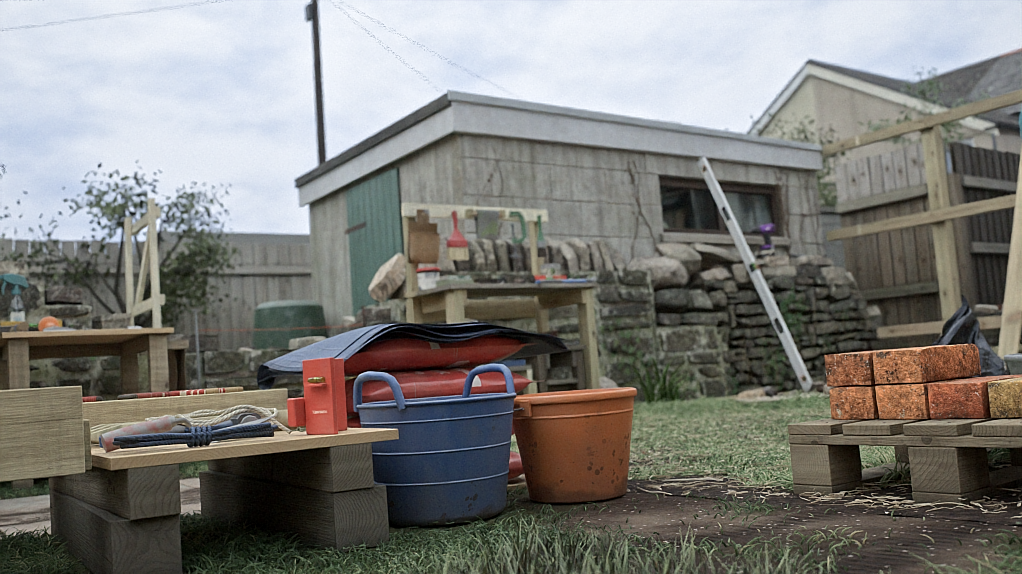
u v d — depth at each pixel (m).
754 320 6.092
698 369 5.571
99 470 1.484
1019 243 5.874
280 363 2.154
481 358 2.201
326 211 7.001
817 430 1.723
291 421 1.589
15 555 1.639
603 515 1.709
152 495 1.339
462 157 5.420
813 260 6.704
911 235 7.508
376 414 1.718
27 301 3.603
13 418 1.246
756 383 6.029
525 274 5.019
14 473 1.238
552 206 5.757
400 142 5.888
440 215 4.496
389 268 4.685
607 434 1.878
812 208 7.254
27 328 3.029
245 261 8.896
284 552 1.451
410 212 4.403
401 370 2.147
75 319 3.707
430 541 1.521
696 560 1.268
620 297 5.340
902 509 1.478
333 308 6.906
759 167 6.935
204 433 1.435
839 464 1.718
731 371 5.787
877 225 6.926
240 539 1.529
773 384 6.194
